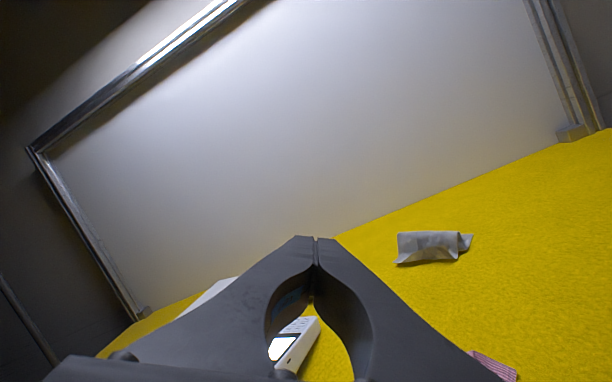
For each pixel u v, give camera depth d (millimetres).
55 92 893
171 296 937
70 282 1049
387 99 674
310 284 83
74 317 1083
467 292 317
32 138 945
